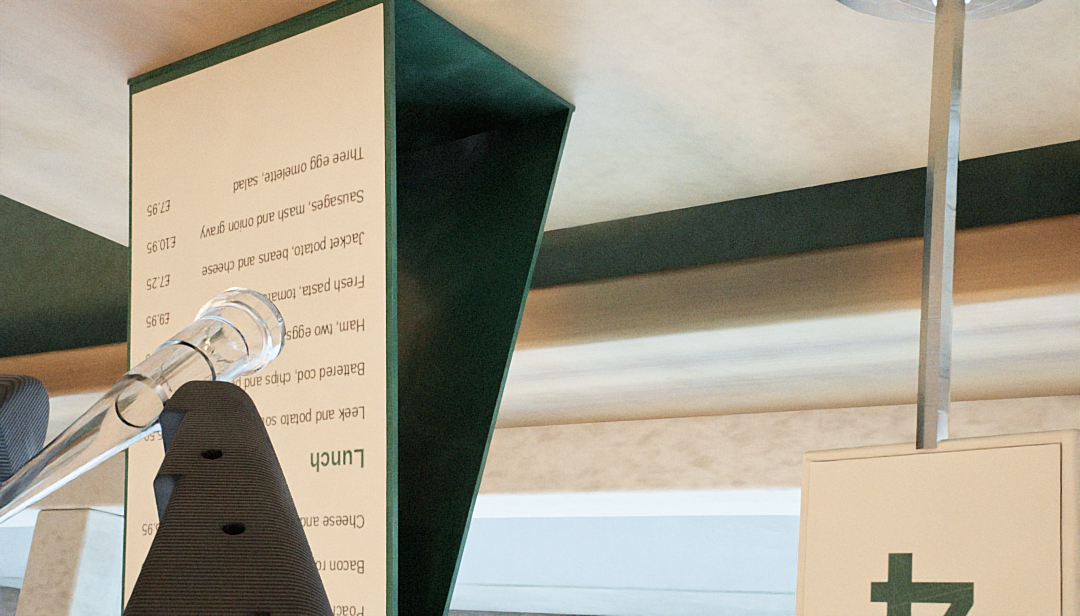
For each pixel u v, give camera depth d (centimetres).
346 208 32.5
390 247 31.5
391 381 31.1
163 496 10.2
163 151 37.5
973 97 34.8
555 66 35.2
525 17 33.0
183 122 37.0
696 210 53.4
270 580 9.1
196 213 36.3
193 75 36.8
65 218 50.7
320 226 33.1
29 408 11.7
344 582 31.6
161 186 37.4
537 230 35.7
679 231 53.6
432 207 39.1
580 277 56.0
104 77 38.8
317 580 9.3
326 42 33.4
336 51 33.1
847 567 25.9
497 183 37.7
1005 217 46.0
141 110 38.3
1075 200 44.8
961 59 27.2
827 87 35.0
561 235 57.2
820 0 31.1
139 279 37.8
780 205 51.2
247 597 8.9
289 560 9.3
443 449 34.3
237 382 34.7
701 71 34.7
